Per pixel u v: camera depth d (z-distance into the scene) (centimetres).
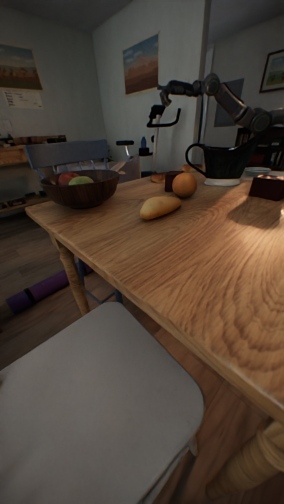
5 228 227.6
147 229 37.5
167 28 185.7
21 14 205.2
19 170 255.7
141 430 34.1
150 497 45.0
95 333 51.3
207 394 74.9
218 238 33.0
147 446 32.3
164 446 32.2
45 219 45.1
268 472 24.7
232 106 92.1
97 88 284.9
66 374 42.8
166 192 59.5
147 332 50.7
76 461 31.3
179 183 49.4
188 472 58.1
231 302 20.8
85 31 249.3
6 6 195.2
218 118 340.7
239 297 21.4
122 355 45.8
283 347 16.3
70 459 31.5
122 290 25.2
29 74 227.0
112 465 30.7
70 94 263.9
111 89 269.5
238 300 21.0
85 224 41.3
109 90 273.0
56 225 41.7
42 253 173.5
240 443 62.8
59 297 124.6
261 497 53.5
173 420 35.0
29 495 28.5
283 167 287.5
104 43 246.2
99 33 245.5
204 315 19.5
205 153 59.4
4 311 116.8
